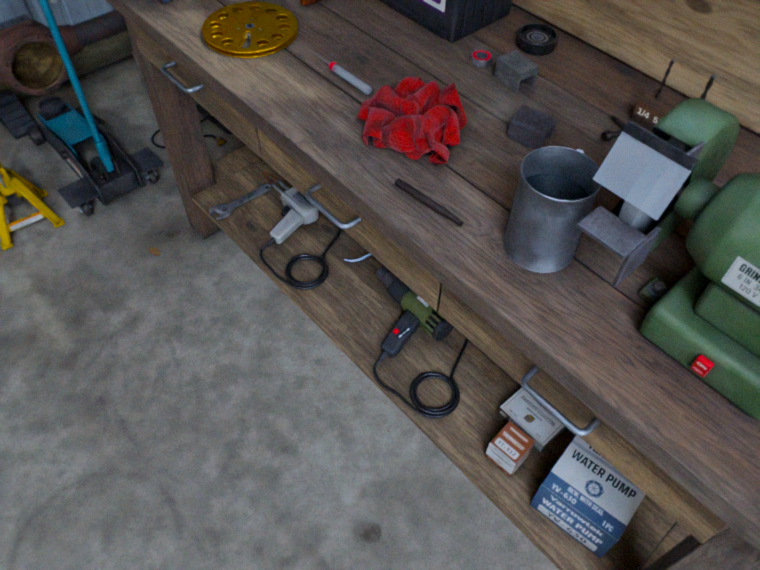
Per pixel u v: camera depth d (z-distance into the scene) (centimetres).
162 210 215.3
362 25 123.1
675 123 65.8
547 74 114.5
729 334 72.6
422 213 92.3
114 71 263.6
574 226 79.8
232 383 175.6
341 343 160.9
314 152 99.9
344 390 175.1
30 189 213.1
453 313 103.0
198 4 126.4
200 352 181.4
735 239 64.2
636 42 112.6
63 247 204.2
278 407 171.4
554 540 132.3
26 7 234.4
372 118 99.2
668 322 74.9
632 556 130.7
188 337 184.4
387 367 156.9
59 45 169.4
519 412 146.8
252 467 161.0
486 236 89.9
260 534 151.0
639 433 72.7
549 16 123.6
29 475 158.2
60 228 209.2
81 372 176.5
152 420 168.2
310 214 182.3
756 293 64.7
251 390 174.4
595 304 83.0
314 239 182.2
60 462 160.5
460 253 87.8
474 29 121.8
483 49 116.8
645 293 83.0
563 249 82.9
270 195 192.7
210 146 236.0
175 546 148.8
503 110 107.7
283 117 105.1
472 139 102.8
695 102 67.7
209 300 192.7
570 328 80.5
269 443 165.1
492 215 92.4
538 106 108.6
